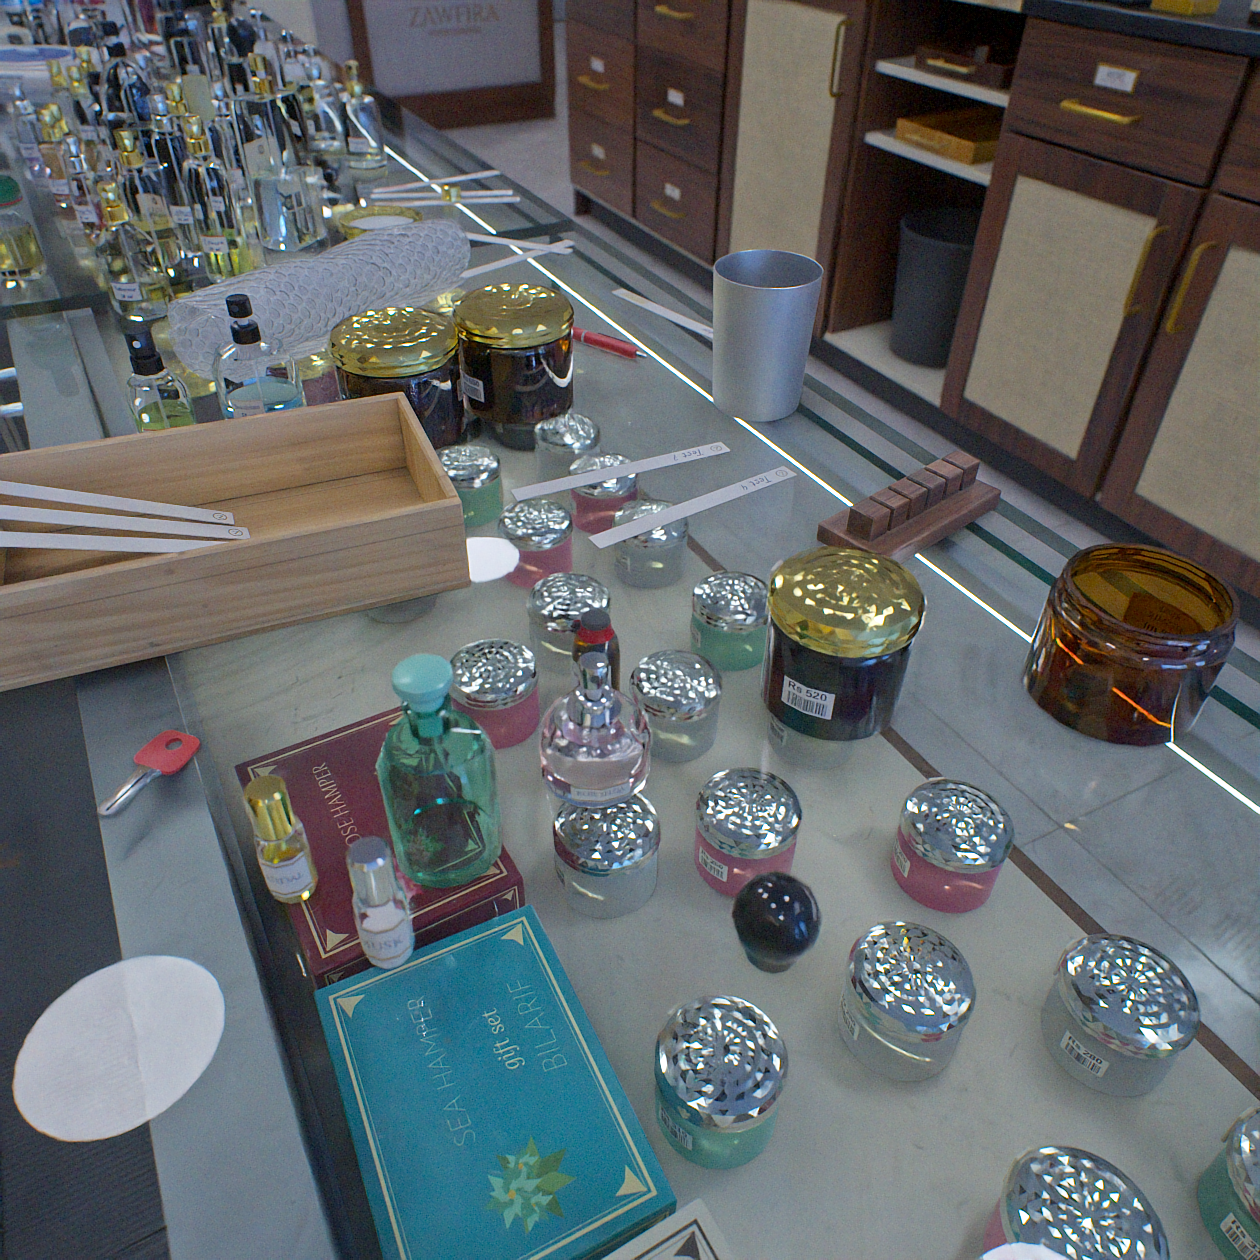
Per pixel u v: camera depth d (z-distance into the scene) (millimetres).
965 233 2522
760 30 2549
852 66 2299
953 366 2290
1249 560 1808
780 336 661
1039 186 1967
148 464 576
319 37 4283
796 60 2464
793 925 350
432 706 357
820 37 2371
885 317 2733
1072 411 2049
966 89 2092
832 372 2768
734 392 694
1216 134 1648
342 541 505
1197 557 1895
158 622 493
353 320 652
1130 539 2094
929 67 2181
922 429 2518
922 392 2429
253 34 1141
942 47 2223
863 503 569
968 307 2201
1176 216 1742
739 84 2673
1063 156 1897
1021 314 2090
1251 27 1572
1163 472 1911
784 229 2691
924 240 2329
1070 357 2016
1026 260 2041
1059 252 1969
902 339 2514
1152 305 1826
